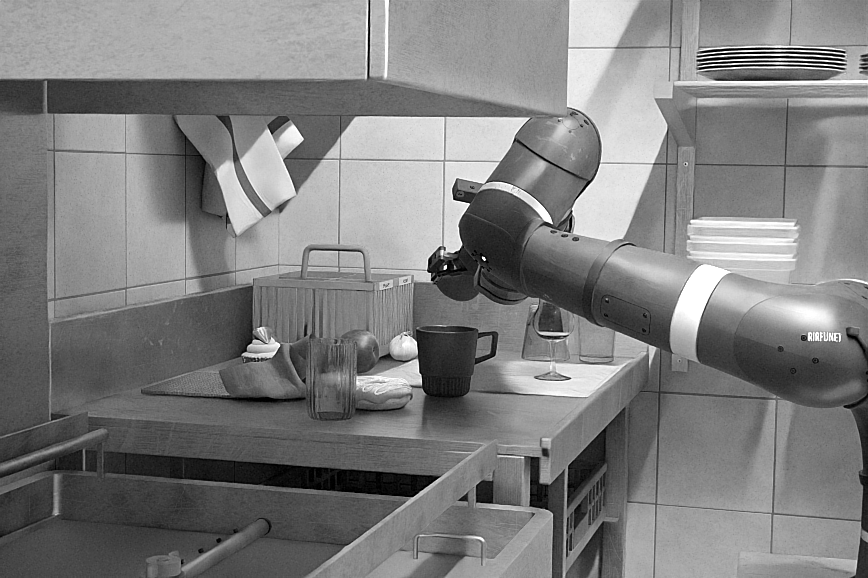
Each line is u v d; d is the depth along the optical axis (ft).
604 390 6.832
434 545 5.501
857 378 4.943
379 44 3.228
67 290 6.523
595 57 8.310
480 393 6.916
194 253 7.777
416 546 5.398
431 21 3.554
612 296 5.276
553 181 5.688
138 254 7.162
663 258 5.276
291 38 3.284
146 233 7.236
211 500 5.742
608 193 8.348
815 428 8.128
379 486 8.659
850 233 7.999
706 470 8.312
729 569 8.318
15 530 5.646
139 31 3.385
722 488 8.294
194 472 7.885
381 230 8.740
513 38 4.418
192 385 6.902
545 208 5.650
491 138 8.512
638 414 8.395
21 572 5.153
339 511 5.596
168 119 7.421
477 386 7.092
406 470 5.752
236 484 5.753
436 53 3.608
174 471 7.147
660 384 8.347
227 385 6.553
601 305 5.319
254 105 5.596
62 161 6.440
